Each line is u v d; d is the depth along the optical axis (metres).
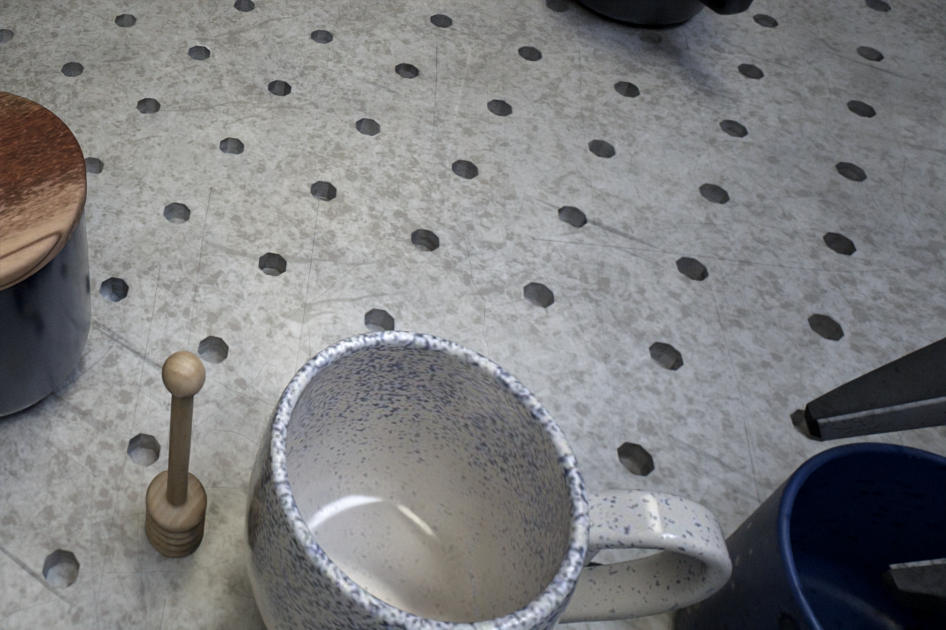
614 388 0.358
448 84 0.487
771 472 0.332
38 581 0.311
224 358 0.384
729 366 0.364
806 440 0.341
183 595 0.307
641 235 0.412
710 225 0.415
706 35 0.511
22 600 0.307
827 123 0.459
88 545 0.319
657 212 0.421
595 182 0.435
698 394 0.355
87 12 0.539
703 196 0.439
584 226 0.416
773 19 0.521
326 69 0.498
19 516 0.327
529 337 0.375
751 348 0.369
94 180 0.443
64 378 0.354
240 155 0.453
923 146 0.447
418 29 0.521
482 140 0.457
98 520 0.326
